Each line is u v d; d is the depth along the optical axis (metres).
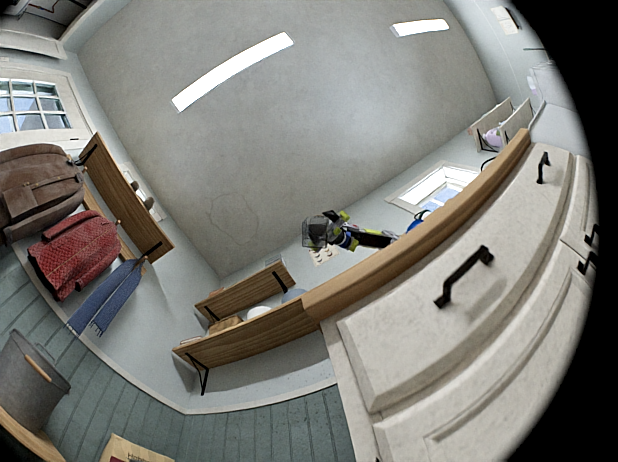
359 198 1.872
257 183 1.831
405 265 0.279
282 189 1.850
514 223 0.146
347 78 1.465
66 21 0.797
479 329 0.118
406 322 0.197
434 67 1.288
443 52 1.170
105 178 1.124
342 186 1.834
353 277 0.298
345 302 0.301
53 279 0.542
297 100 1.565
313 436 0.482
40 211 0.588
